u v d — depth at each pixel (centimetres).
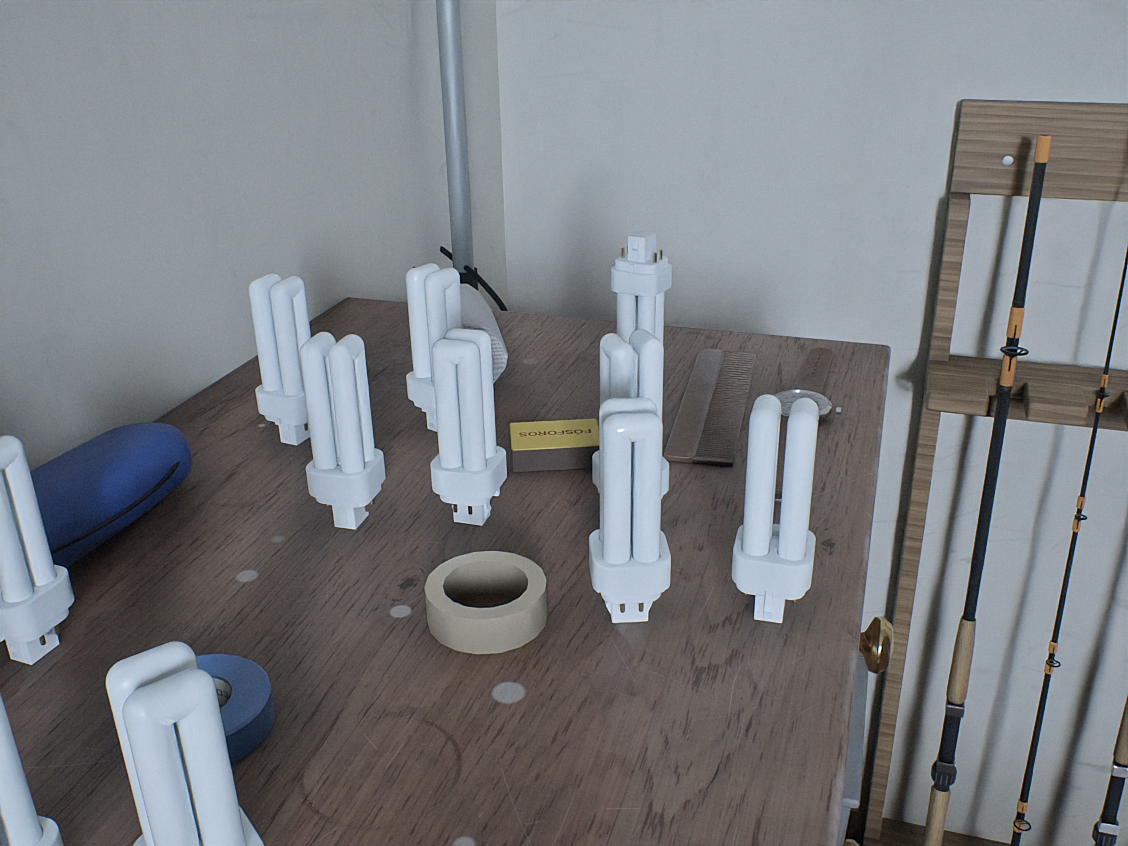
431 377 63.5
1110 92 100.6
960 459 119.8
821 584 49.5
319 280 86.6
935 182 108.8
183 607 48.9
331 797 37.9
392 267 98.9
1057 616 112.2
